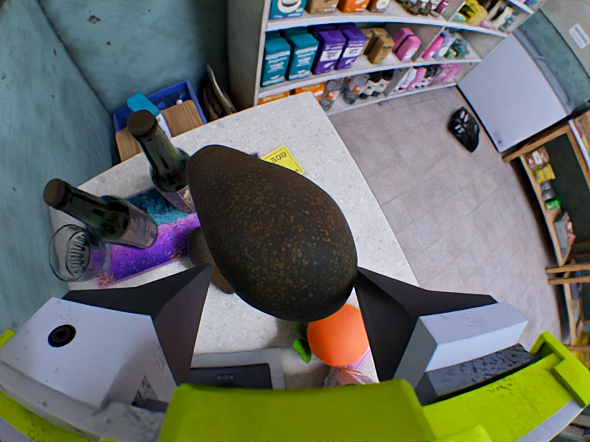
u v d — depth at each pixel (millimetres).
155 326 55
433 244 1543
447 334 51
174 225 384
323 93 1336
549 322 1719
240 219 87
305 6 655
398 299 73
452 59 1370
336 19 710
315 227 87
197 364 340
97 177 371
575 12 746
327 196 101
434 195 1628
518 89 1417
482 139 1917
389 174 1579
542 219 1951
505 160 1913
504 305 60
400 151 1642
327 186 454
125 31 622
